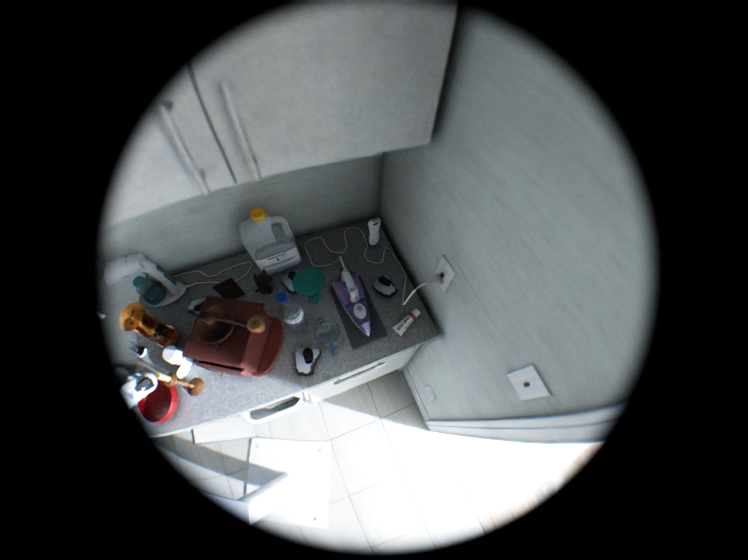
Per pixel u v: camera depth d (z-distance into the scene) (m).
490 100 0.392
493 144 0.422
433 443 1.429
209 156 0.396
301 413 1.485
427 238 0.776
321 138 0.456
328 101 0.405
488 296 0.574
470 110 0.443
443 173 0.594
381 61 0.379
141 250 0.799
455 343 0.812
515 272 0.471
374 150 0.524
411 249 0.922
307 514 1.180
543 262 0.401
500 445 1.426
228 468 1.279
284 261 0.932
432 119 0.511
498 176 0.437
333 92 0.395
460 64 0.420
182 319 0.844
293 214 0.974
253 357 0.730
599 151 0.262
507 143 0.393
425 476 1.331
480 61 0.377
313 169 0.847
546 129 0.320
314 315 0.885
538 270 0.416
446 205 0.625
